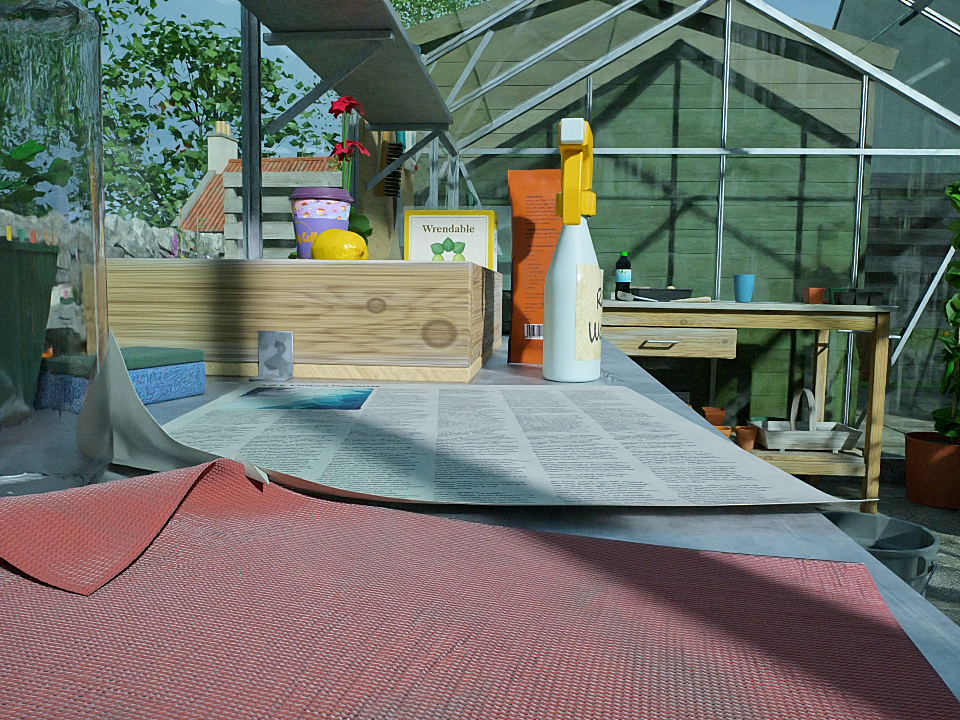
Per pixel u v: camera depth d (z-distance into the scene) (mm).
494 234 1089
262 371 635
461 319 616
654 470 321
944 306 3139
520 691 142
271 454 342
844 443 2909
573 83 3474
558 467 325
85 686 141
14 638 159
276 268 627
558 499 273
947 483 3073
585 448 363
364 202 1739
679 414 474
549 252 744
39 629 164
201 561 207
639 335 2848
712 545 228
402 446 362
